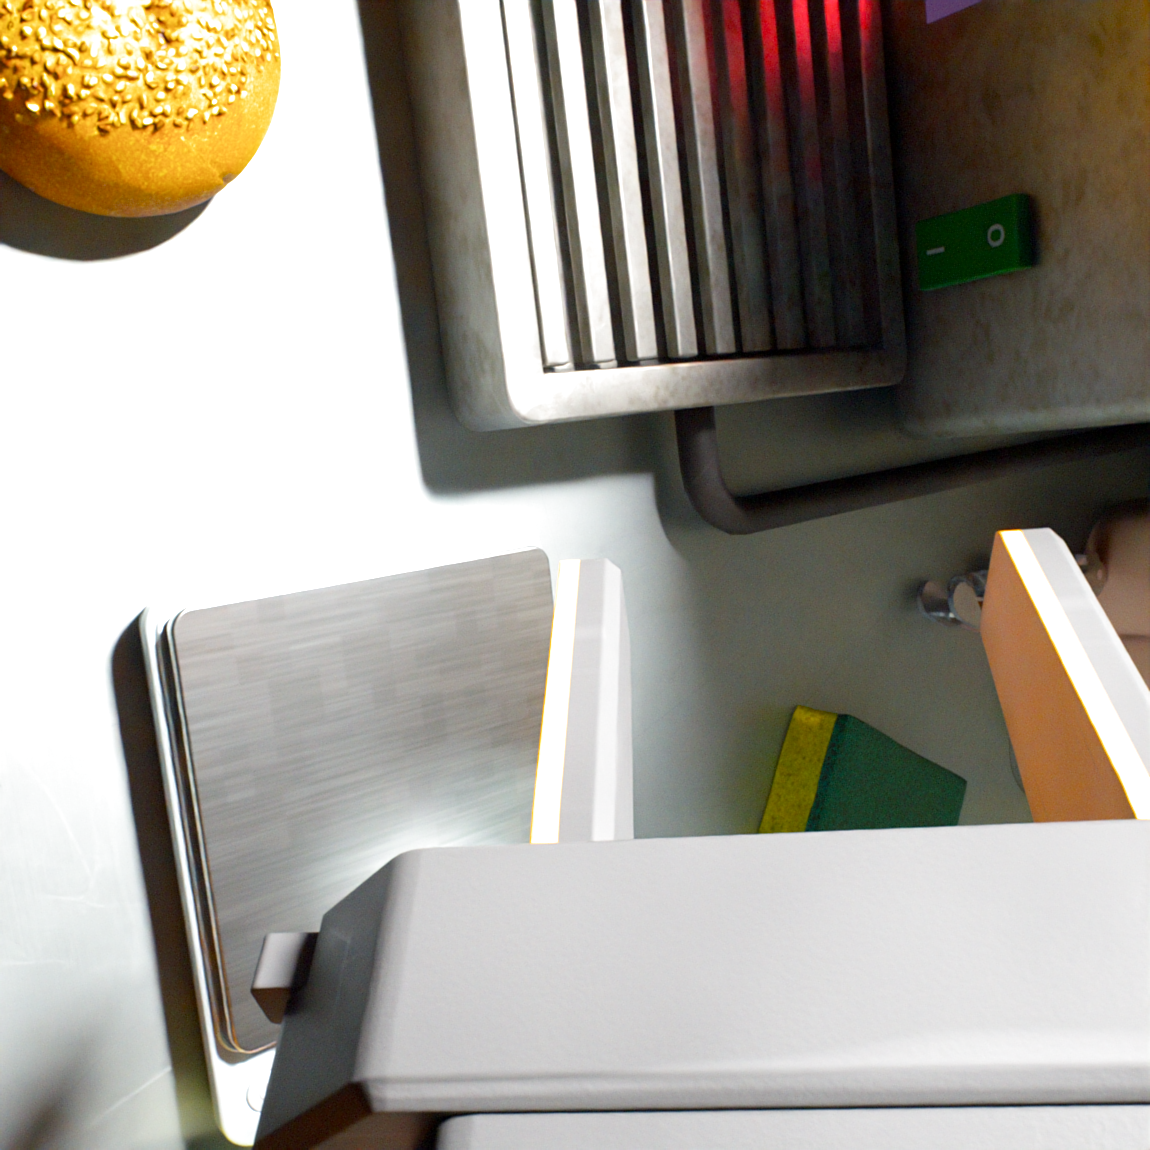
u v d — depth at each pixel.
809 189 0.333
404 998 0.094
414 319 0.279
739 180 0.313
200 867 0.234
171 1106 0.246
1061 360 0.327
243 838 0.235
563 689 0.137
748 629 0.361
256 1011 0.238
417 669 0.260
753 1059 0.086
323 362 0.263
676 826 0.343
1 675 0.221
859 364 0.346
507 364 0.261
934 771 0.390
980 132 0.334
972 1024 0.086
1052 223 0.322
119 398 0.234
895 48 0.352
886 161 0.351
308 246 0.260
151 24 0.203
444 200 0.268
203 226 0.244
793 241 0.329
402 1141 0.093
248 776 0.235
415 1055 0.090
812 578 0.381
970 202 0.341
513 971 0.094
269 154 0.254
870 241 0.352
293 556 0.260
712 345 0.311
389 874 0.105
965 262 0.340
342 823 0.249
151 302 0.238
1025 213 0.323
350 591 0.249
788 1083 0.086
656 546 0.334
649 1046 0.088
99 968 0.235
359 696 0.251
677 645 0.341
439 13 0.257
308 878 0.244
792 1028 0.088
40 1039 0.228
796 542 0.375
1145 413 0.313
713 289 0.308
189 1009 0.248
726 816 0.357
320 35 0.261
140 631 0.230
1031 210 0.326
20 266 0.221
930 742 0.428
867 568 0.400
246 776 0.235
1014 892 0.094
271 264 0.255
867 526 0.399
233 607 0.232
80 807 0.232
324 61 0.261
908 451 0.414
